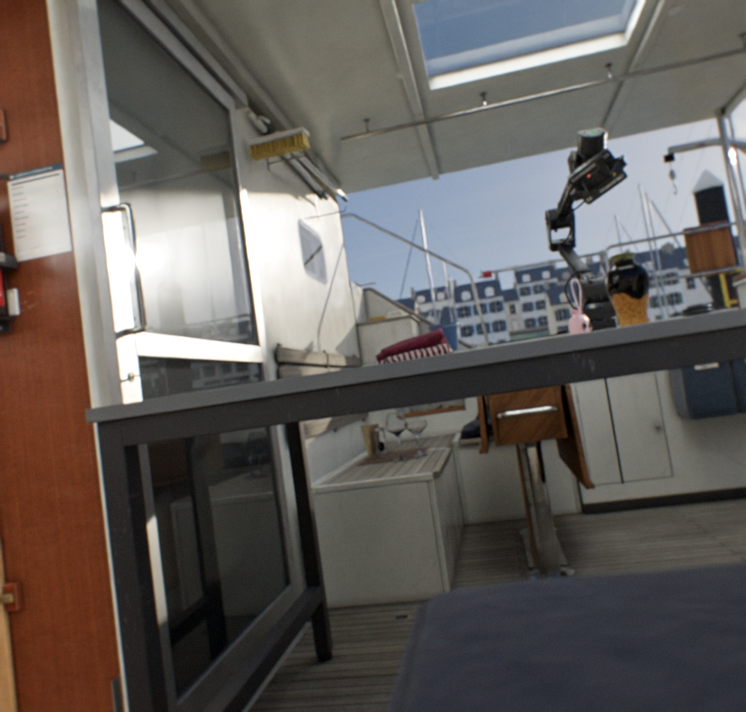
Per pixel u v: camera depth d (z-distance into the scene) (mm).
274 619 1970
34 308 1474
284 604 2071
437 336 1414
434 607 466
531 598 445
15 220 1493
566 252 1979
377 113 3174
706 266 4065
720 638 344
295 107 2981
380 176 4110
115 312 1371
